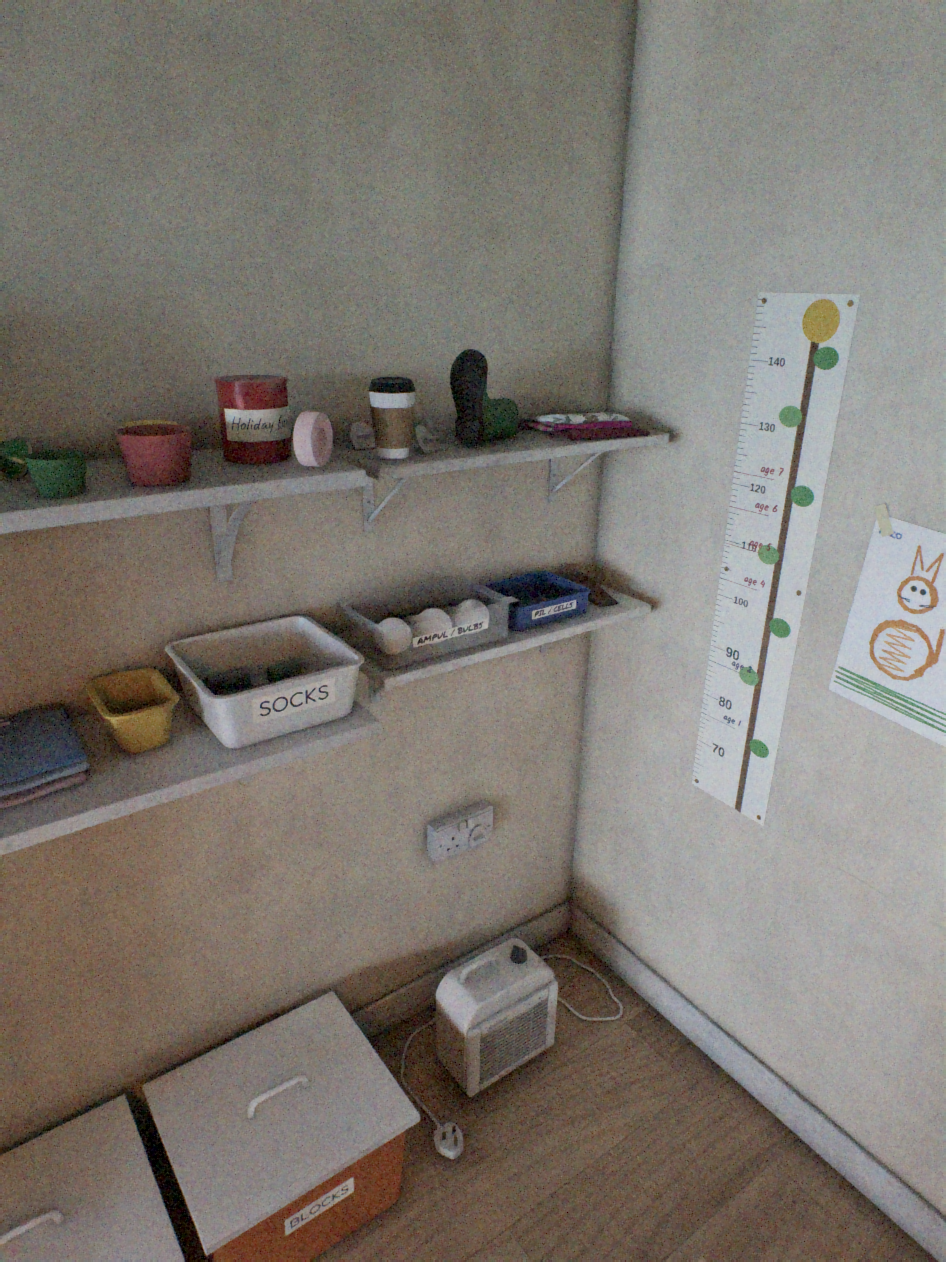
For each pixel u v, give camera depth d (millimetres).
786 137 1200
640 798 1771
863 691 1289
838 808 1373
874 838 1330
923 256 1084
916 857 1277
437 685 1579
